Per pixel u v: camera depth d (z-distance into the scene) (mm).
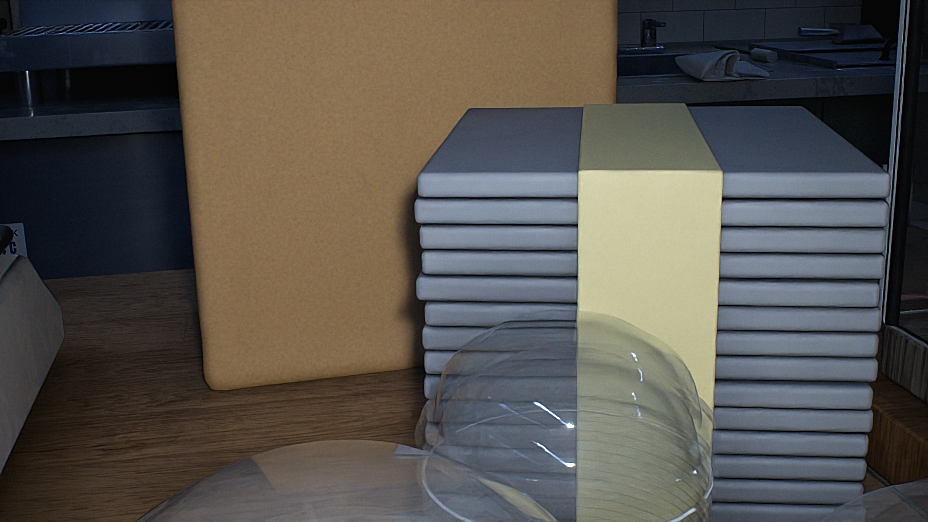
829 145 437
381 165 566
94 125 1697
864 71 1967
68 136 1695
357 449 504
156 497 463
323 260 571
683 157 413
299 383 582
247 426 531
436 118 567
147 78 2148
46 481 479
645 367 410
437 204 405
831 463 414
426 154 570
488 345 419
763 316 402
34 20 1936
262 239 560
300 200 560
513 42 567
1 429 464
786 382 411
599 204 396
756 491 420
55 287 763
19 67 1749
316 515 445
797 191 388
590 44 577
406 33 552
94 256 1793
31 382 529
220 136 541
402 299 587
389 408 548
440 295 415
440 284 413
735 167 399
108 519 445
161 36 1777
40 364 552
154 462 495
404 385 576
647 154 421
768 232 393
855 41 2279
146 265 1812
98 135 1746
